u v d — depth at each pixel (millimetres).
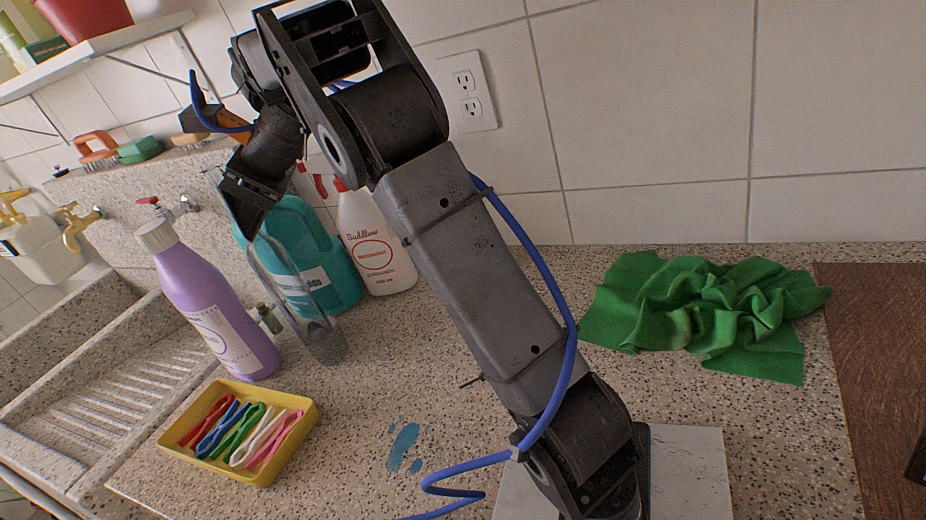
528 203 756
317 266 746
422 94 311
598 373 545
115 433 779
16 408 875
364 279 797
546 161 697
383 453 542
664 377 514
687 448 427
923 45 450
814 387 453
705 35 519
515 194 755
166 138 1022
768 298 519
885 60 469
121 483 625
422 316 731
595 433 319
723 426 450
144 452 663
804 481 389
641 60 561
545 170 707
